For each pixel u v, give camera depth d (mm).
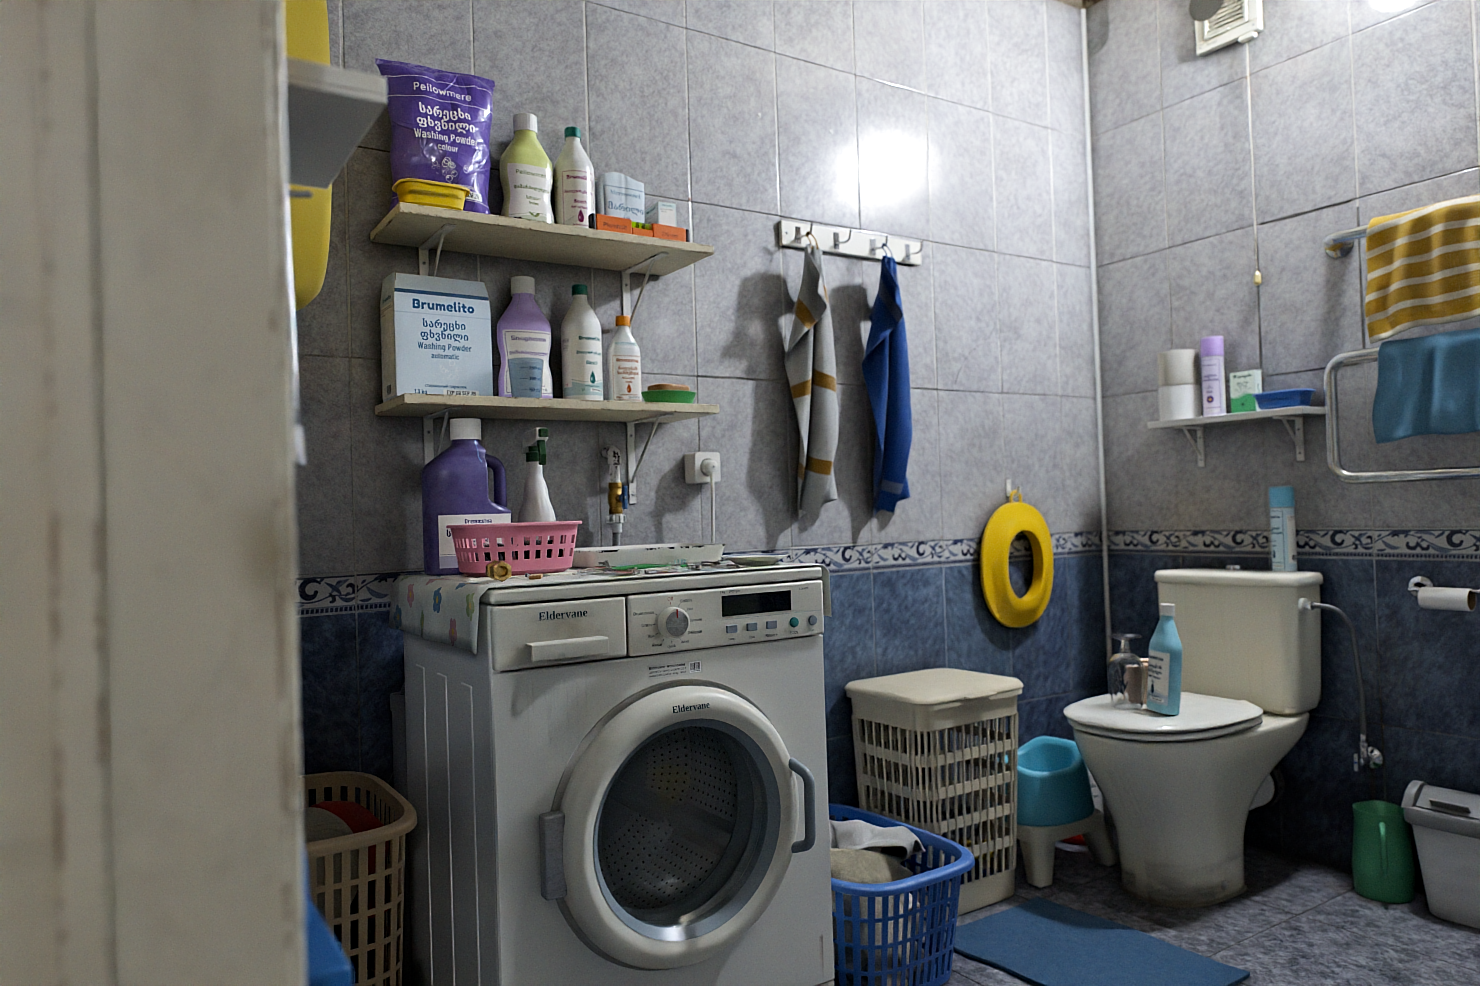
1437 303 2190
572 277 2102
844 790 2451
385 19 1907
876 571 2533
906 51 2651
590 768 1444
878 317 2468
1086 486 2994
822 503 2432
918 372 2635
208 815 535
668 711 1509
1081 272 3017
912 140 2652
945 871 1885
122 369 520
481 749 1446
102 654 502
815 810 1709
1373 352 2307
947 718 2256
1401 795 2354
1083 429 2995
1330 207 2466
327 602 1814
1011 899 2365
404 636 1792
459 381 1850
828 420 2341
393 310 1790
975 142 2784
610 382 2082
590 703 1488
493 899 1413
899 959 1954
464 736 1503
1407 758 2342
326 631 1812
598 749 1457
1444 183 2258
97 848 498
